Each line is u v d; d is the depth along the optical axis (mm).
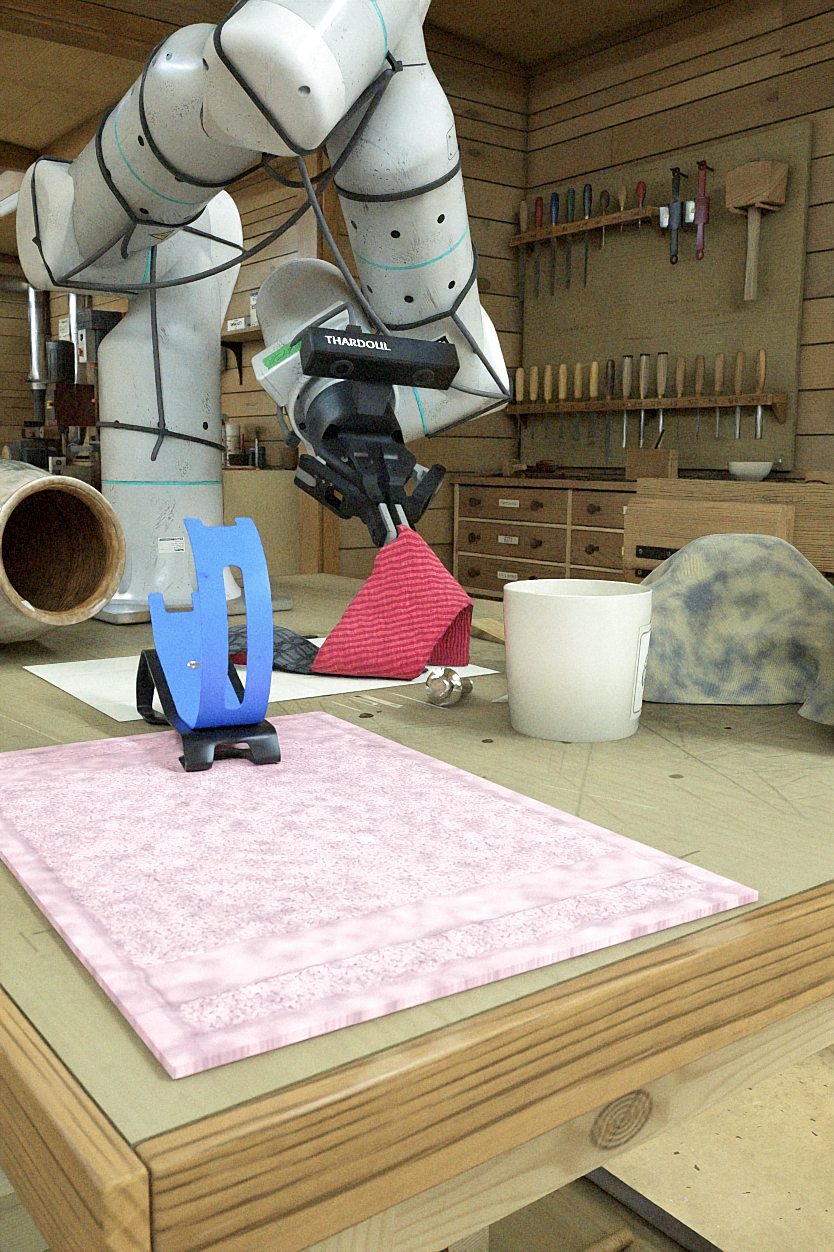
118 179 931
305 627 1064
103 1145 265
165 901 399
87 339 5302
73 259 1049
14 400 7304
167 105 833
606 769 588
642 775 578
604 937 373
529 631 643
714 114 3030
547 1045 332
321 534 3314
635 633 641
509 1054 322
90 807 504
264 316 1045
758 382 2883
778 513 2086
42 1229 288
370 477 874
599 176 3350
